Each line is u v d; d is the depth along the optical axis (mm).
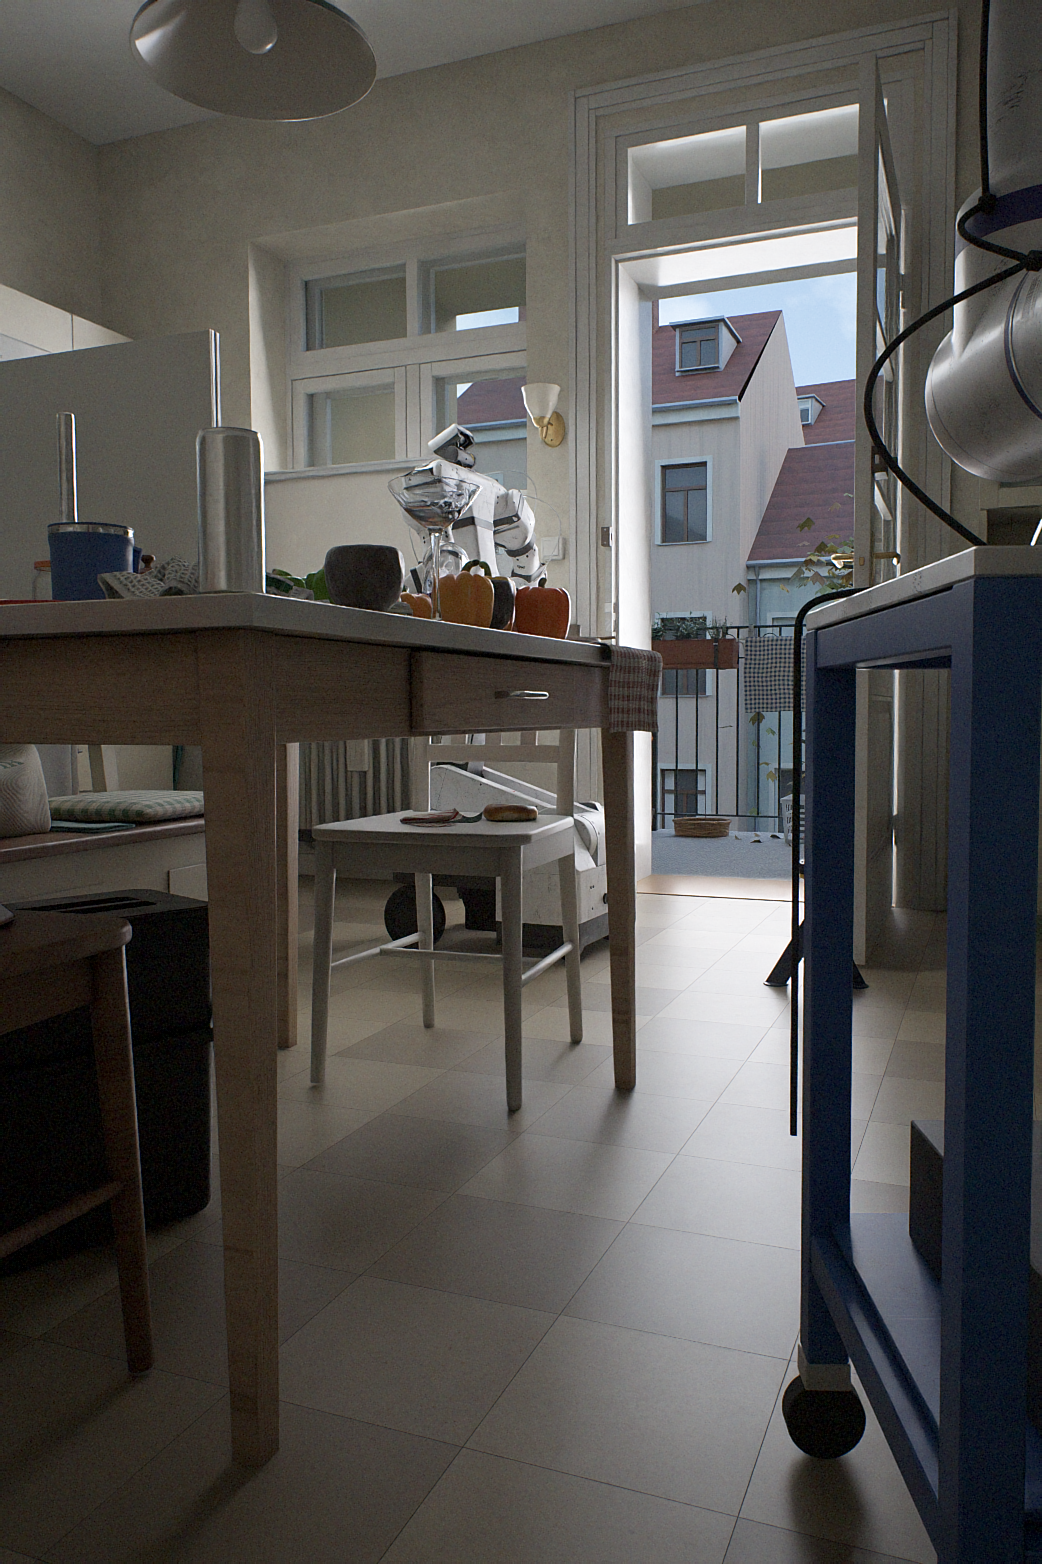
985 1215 622
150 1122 1487
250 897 1006
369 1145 1796
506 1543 936
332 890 2074
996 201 935
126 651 1055
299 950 3263
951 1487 644
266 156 4643
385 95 4434
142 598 987
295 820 2300
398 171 4432
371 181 4477
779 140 4151
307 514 4350
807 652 1017
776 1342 1231
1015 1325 625
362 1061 2226
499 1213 1550
